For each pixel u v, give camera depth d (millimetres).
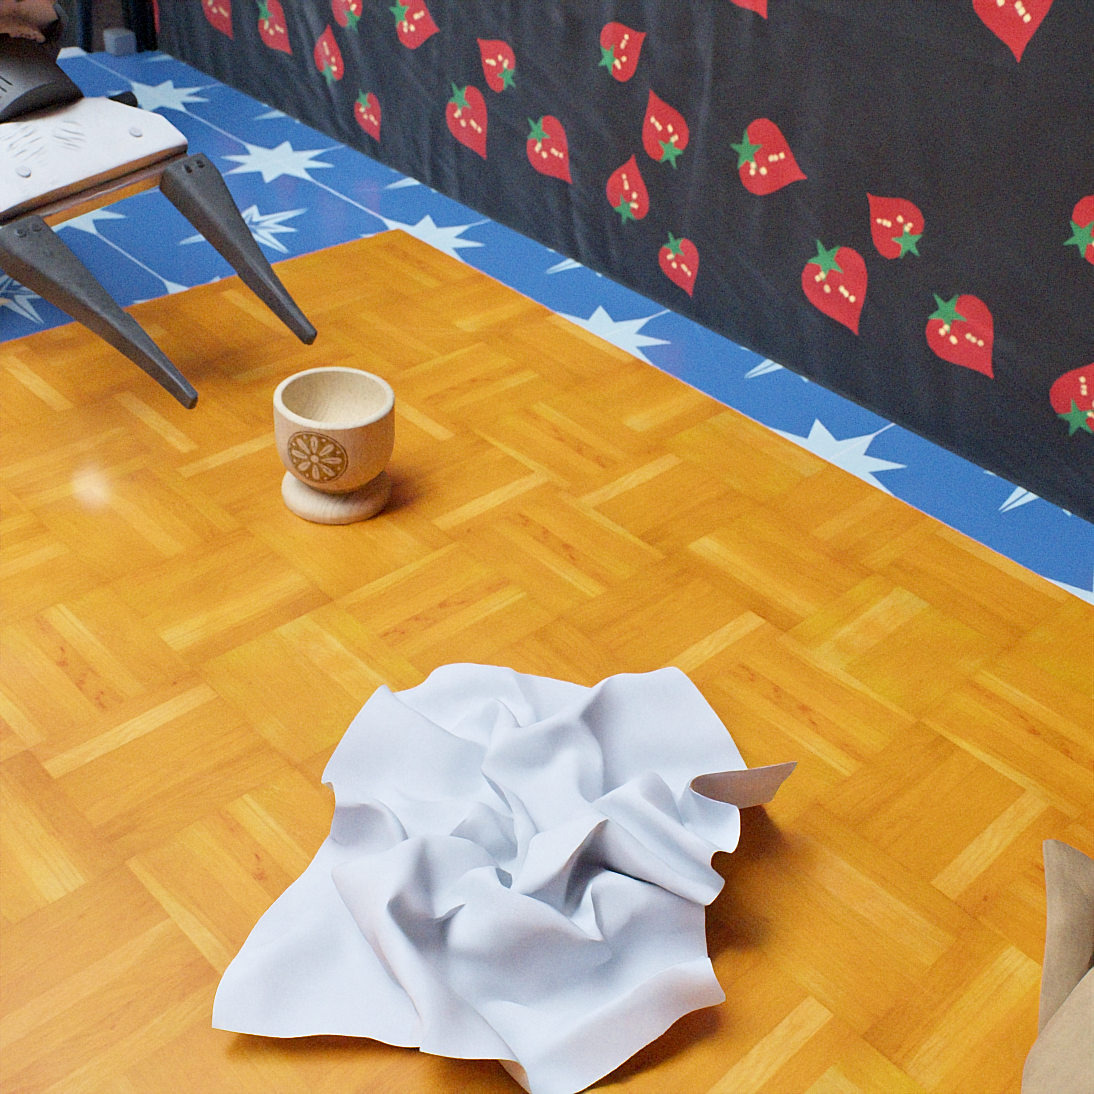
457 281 809
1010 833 479
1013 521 646
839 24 649
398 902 387
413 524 604
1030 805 491
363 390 609
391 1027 392
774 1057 399
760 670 541
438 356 732
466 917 404
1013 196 616
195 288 776
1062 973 417
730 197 738
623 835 407
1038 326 632
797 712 522
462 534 601
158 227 846
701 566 595
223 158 947
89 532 582
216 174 627
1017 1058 405
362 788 465
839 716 522
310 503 596
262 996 388
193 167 622
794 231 715
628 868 410
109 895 429
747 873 455
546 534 605
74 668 512
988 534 636
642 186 784
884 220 672
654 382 726
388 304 778
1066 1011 384
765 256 736
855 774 497
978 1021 415
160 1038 389
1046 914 450
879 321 697
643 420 693
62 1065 380
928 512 647
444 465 645
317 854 445
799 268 722
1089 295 607
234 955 414
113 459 628
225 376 698
